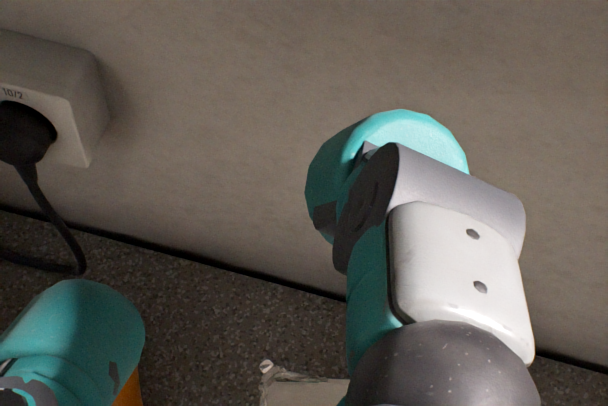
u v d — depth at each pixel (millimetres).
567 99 505
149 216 738
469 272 134
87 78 591
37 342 192
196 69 574
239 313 734
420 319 128
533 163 554
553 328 698
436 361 120
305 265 730
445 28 488
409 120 177
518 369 123
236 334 725
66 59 586
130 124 643
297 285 760
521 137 539
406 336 124
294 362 713
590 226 587
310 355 716
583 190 561
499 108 525
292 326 729
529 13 465
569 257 620
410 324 127
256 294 743
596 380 709
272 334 725
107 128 655
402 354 122
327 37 518
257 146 620
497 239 144
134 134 651
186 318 731
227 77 571
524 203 587
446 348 121
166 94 603
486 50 493
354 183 166
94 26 570
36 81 575
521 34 477
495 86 512
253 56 549
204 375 707
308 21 513
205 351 717
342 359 715
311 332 726
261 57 548
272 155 624
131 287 745
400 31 499
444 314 128
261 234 711
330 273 728
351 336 135
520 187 576
